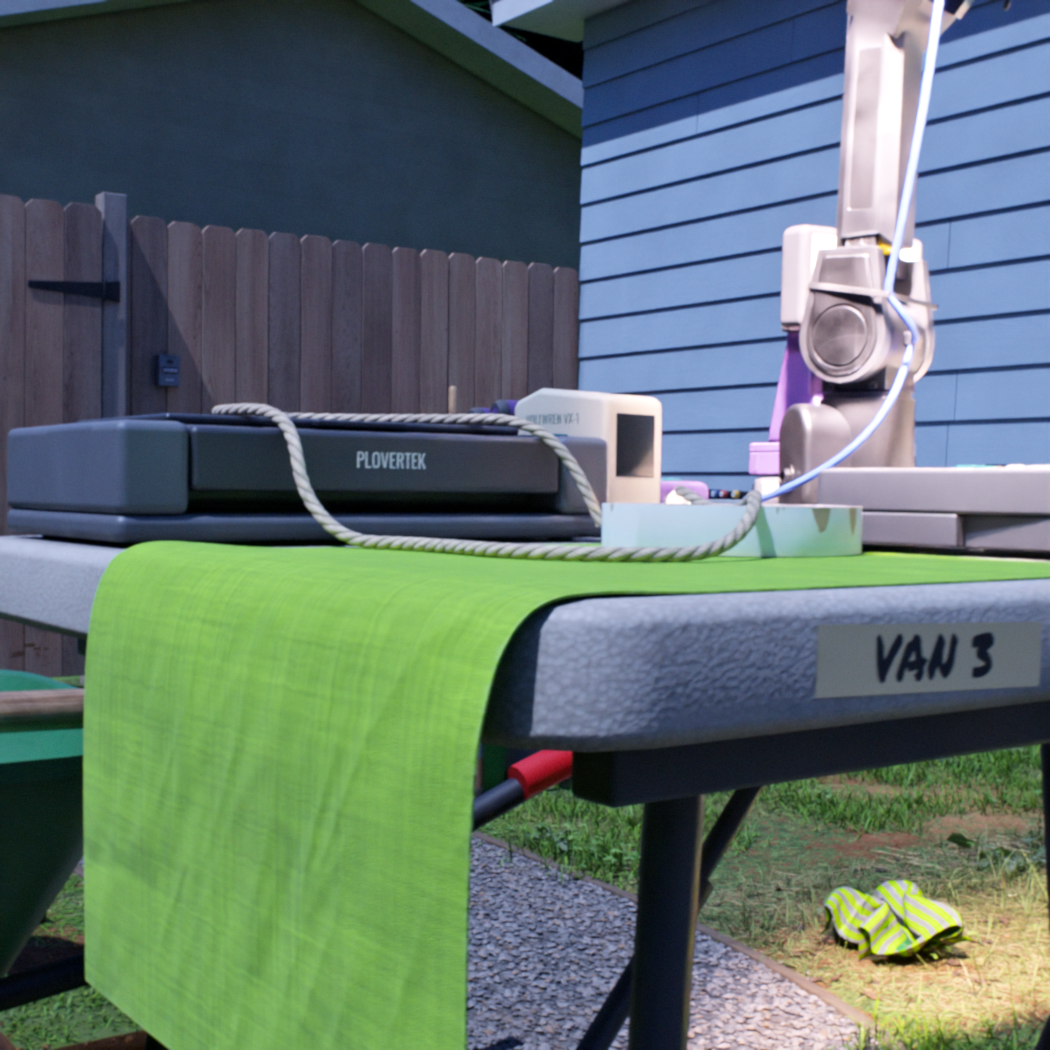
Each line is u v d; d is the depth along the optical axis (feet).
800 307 3.762
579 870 9.911
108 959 2.183
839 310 3.204
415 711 1.486
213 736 1.864
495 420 2.991
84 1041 6.112
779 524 2.331
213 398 19.251
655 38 21.250
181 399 18.997
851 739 1.834
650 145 21.317
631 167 21.698
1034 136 16.144
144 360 18.695
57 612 2.499
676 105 20.904
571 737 1.446
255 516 2.606
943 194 17.146
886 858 10.330
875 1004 7.144
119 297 18.129
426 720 1.469
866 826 11.068
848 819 11.532
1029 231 16.213
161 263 18.790
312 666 1.672
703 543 2.336
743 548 2.326
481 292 21.643
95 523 2.536
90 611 2.369
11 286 17.383
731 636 1.517
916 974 7.823
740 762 1.724
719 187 20.191
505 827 11.135
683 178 20.748
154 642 2.043
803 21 18.929
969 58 16.822
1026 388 16.257
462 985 1.408
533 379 22.234
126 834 2.112
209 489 2.553
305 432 2.654
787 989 7.590
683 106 20.781
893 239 3.219
